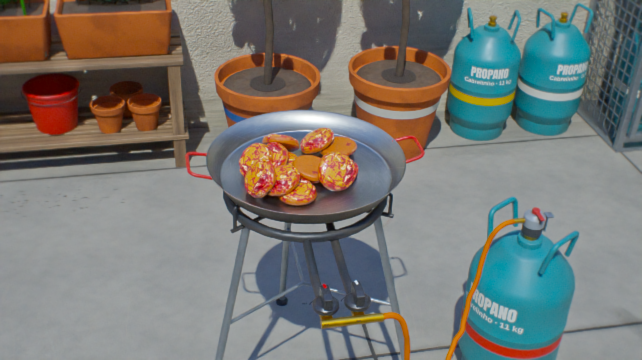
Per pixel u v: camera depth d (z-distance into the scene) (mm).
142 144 3573
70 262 2866
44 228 3030
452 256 2969
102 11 3113
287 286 2796
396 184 1915
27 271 2817
